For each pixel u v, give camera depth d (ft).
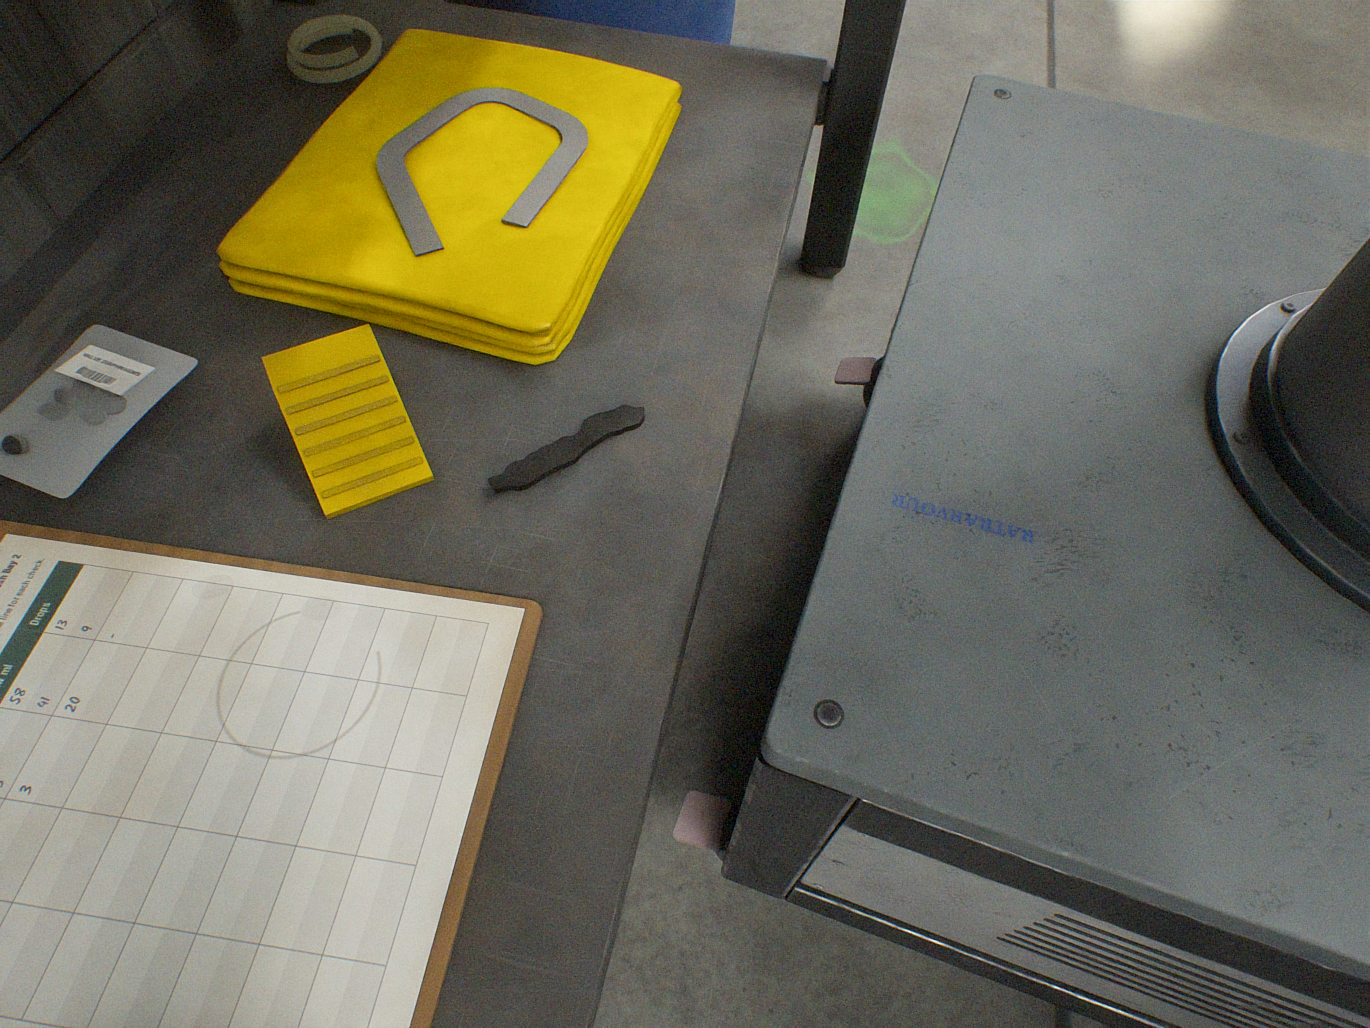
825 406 2.562
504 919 1.188
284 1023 1.103
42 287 1.819
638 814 1.269
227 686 1.344
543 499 1.565
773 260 1.931
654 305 1.843
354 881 1.197
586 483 1.587
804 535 2.315
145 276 1.846
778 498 2.377
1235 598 1.111
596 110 2.053
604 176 1.922
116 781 1.261
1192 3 3.928
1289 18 3.881
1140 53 3.682
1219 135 1.666
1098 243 1.482
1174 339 1.362
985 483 1.199
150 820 1.233
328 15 2.432
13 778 1.258
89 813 1.235
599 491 1.579
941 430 1.248
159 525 1.512
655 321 1.818
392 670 1.366
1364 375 1.060
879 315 2.776
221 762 1.280
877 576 1.113
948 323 1.366
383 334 1.774
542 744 1.321
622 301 1.847
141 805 1.243
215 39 2.581
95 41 2.181
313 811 1.246
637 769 1.305
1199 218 1.527
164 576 1.444
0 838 1.213
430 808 1.253
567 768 1.303
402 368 1.726
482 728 1.320
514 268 1.745
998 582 1.114
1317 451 1.141
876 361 2.400
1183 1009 1.321
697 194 2.049
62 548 1.468
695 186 2.066
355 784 1.269
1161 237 1.496
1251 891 0.918
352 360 1.566
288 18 2.417
